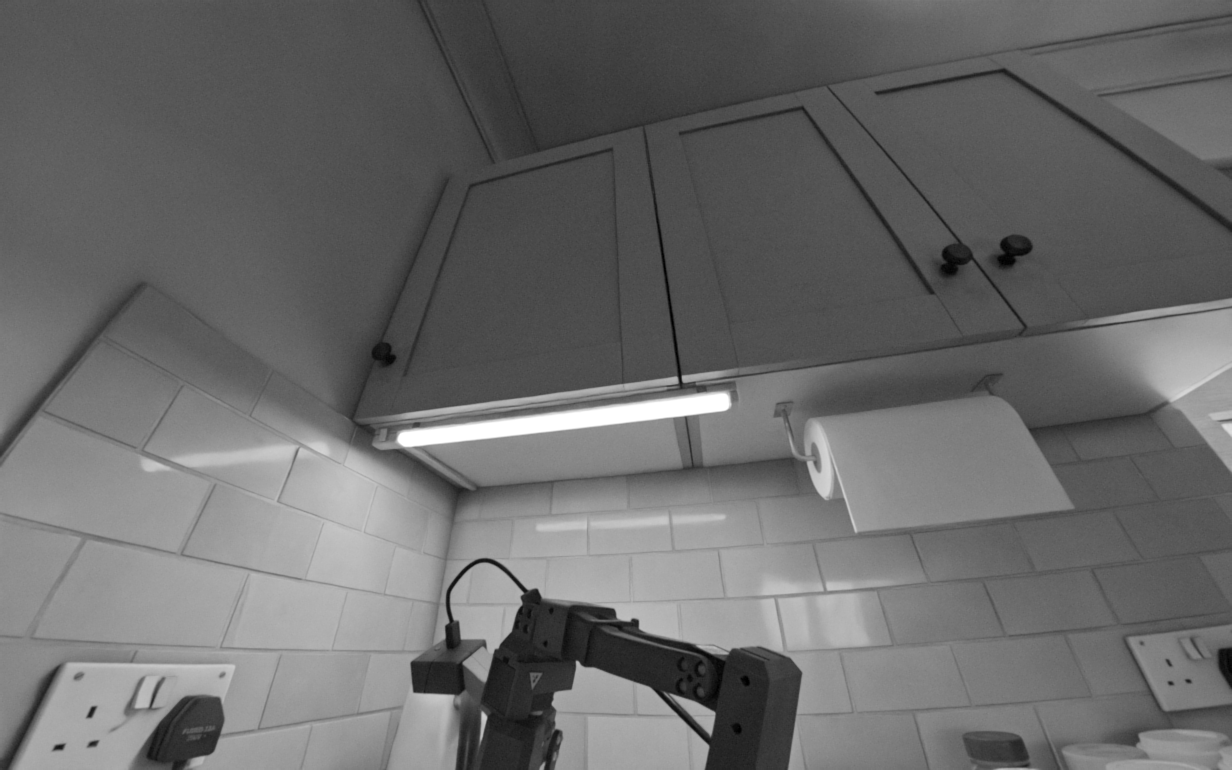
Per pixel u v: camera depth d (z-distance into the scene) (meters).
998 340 0.444
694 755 0.520
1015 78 0.697
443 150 0.984
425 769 0.407
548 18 1.065
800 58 1.138
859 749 0.481
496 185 0.918
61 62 0.307
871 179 0.620
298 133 0.562
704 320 0.541
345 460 0.572
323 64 0.620
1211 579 0.469
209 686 0.349
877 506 0.424
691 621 0.614
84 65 0.323
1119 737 0.417
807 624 0.575
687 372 0.502
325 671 0.480
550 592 0.689
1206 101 0.957
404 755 0.420
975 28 1.049
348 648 0.520
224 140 0.453
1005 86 0.693
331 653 0.495
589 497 0.770
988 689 0.479
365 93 0.717
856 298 0.511
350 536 0.558
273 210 0.512
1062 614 0.498
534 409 0.560
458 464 0.738
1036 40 1.060
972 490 0.408
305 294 0.549
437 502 0.770
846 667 0.534
